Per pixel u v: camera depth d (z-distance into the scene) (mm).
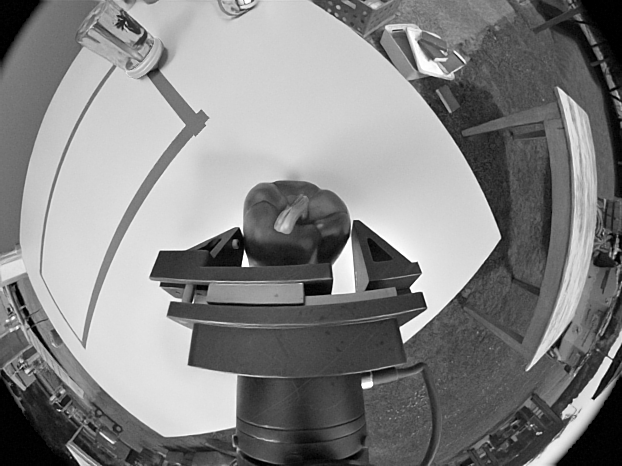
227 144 253
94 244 260
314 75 244
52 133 207
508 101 978
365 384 74
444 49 733
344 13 788
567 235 379
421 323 306
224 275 74
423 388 1287
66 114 208
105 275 269
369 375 78
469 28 877
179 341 293
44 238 245
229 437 1377
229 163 256
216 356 55
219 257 94
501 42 886
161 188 255
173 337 291
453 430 1679
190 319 60
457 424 1638
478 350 1305
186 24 212
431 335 1202
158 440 1533
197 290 80
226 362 54
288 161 260
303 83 245
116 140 237
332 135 257
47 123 197
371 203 272
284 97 247
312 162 261
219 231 268
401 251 283
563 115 283
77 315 281
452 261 291
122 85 221
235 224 268
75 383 1328
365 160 264
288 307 65
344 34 234
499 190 1082
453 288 299
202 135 249
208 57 230
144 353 298
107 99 221
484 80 956
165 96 234
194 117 244
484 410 1706
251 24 224
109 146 237
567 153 327
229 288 73
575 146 290
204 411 330
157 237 265
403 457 1764
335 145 259
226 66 235
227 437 1378
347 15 793
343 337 60
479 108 970
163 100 235
